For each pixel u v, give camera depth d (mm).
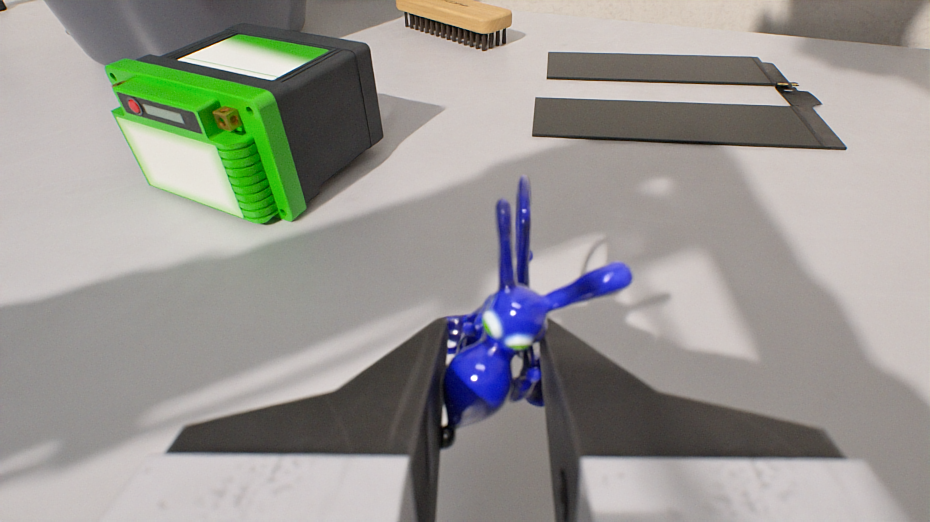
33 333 223
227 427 81
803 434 76
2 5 636
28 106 410
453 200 293
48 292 242
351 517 63
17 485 171
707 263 247
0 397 198
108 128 375
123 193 307
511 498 164
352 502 65
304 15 517
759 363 202
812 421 182
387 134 358
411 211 286
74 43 530
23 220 288
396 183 309
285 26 481
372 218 282
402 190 303
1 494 168
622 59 450
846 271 241
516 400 118
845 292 230
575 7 608
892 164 312
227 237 272
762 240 260
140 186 313
